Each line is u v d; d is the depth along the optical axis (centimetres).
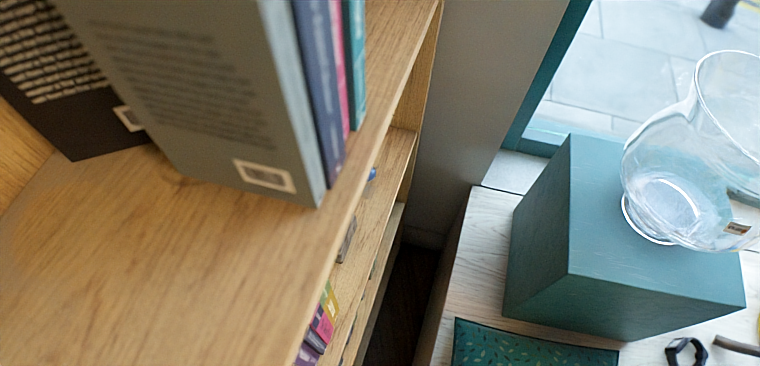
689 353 70.3
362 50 26.7
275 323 23.8
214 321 23.8
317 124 22.2
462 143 79.5
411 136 68.7
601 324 65.1
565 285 53.0
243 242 26.7
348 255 56.5
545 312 66.0
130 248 26.3
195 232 27.1
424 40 52.0
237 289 24.9
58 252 26.0
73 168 29.9
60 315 23.6
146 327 23.4
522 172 92.9
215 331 23.5
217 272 25.5
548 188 66.1
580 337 72.6
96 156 30.5
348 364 74.5
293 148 21.5
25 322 23.2
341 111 25.8
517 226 80.3
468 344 65.7
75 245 26.3
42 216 27.5
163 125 23.4
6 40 19.9
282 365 22.5
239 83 17.7
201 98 19.7
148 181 29.3
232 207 28.2
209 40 15.7
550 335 72.9
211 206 28.2
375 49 37.8
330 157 26.3
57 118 26.0
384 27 39.7
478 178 88.8
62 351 22.3
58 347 22.5
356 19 23.4
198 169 27.8
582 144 60.6
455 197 98.9
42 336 22.8
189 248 26.4
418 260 127.7
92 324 23.4
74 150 29.1
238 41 15.4
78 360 22.1
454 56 61.2
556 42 67.4
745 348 65.2
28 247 26.1
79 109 26.1
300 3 15.6
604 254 50.6
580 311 61.4
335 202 28.5
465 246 82.9
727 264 49.6
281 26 15.3
